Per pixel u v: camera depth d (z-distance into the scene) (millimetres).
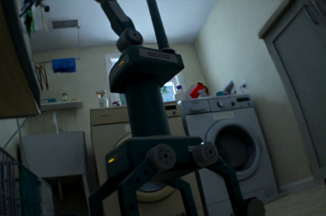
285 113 1887
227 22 2552
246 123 2124
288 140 1867
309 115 1002
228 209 1770
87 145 2500
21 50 944
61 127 2507
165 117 1109
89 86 2776
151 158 840
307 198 1196
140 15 2690
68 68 2406
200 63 3267
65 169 1815
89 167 2412
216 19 2754
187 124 1988
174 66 1127
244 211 903
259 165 1984
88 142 2515
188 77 3137
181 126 1968
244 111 2172
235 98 2199
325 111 907
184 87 3042
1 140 1432
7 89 1144
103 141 1776
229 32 2545
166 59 1108
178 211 1685
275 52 1174
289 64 1097
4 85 1104
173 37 3190
